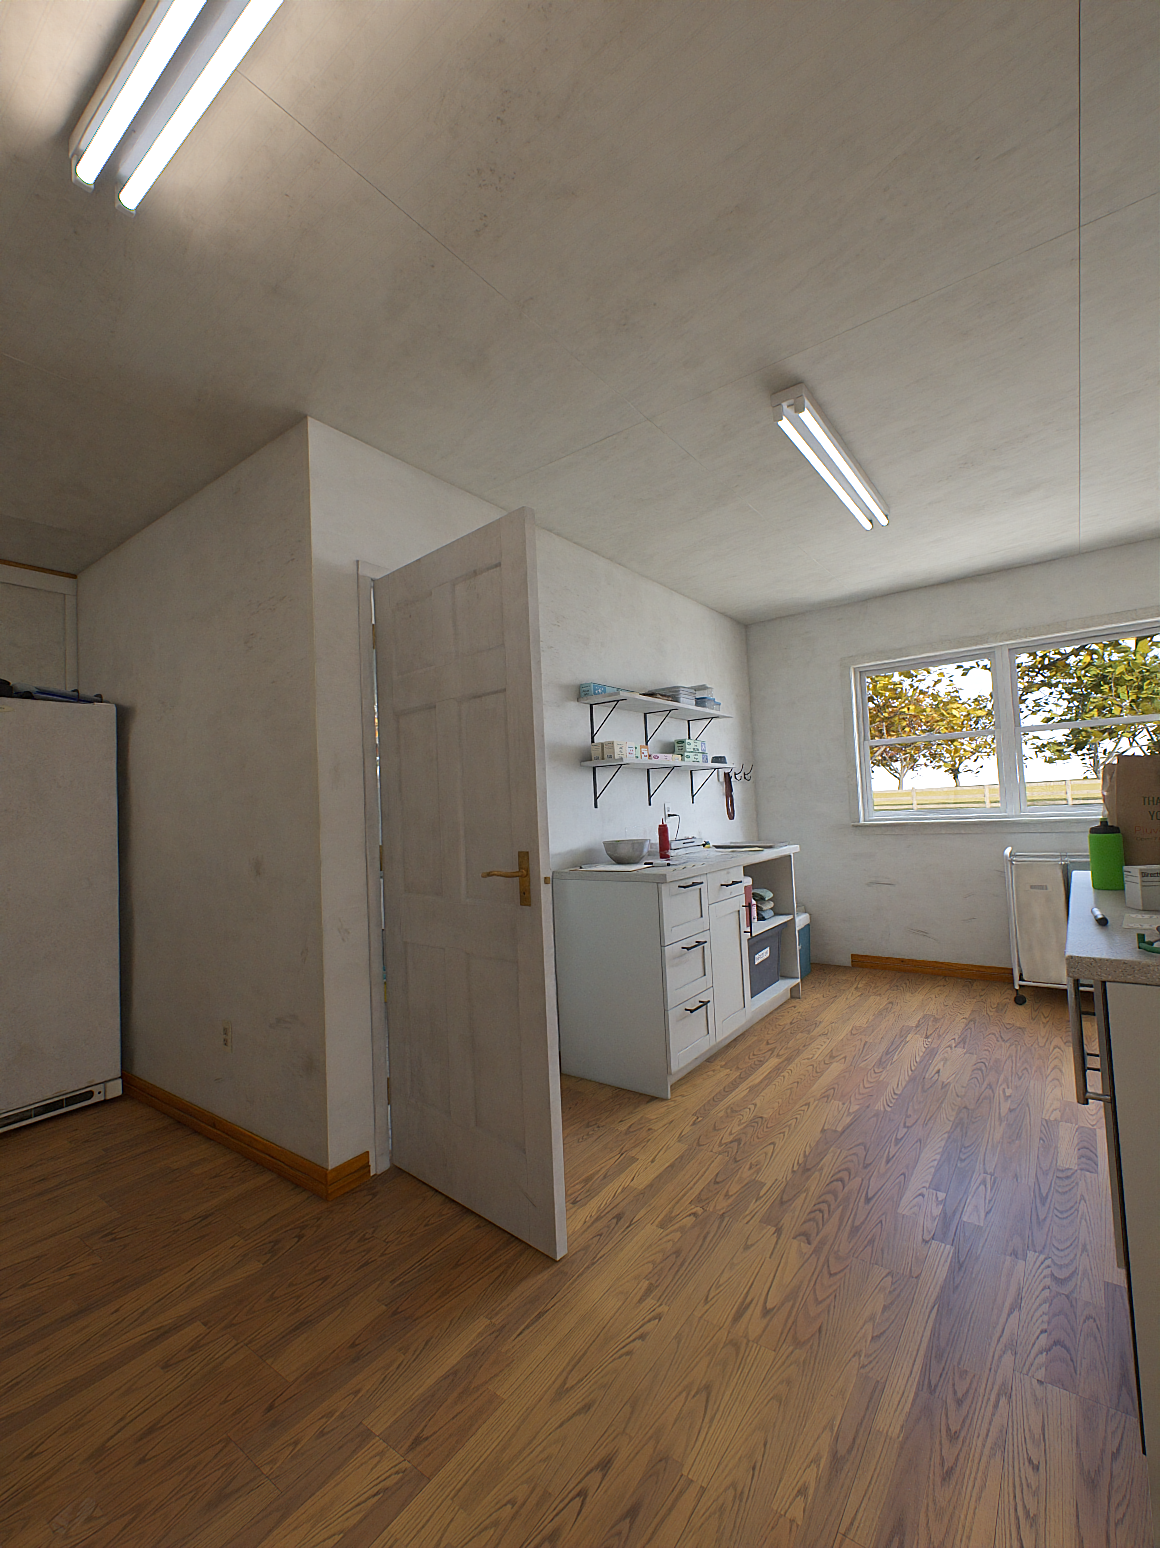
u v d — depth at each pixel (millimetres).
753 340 1968
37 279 1633
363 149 1353
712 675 4623
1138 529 3588
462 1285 1695
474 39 1170
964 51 1227
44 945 2781
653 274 1706
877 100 1306
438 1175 2113
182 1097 2730
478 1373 1427
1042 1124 2364
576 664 3356
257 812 2403
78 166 1285
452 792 2072
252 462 2449
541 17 1143
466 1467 1224
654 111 1306
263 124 1296
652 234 1586
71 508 2793
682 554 3632
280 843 2310
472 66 1212
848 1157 2208
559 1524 1119
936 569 4076
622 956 2838
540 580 3169
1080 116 1356
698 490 2896
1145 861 1758
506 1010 1903
